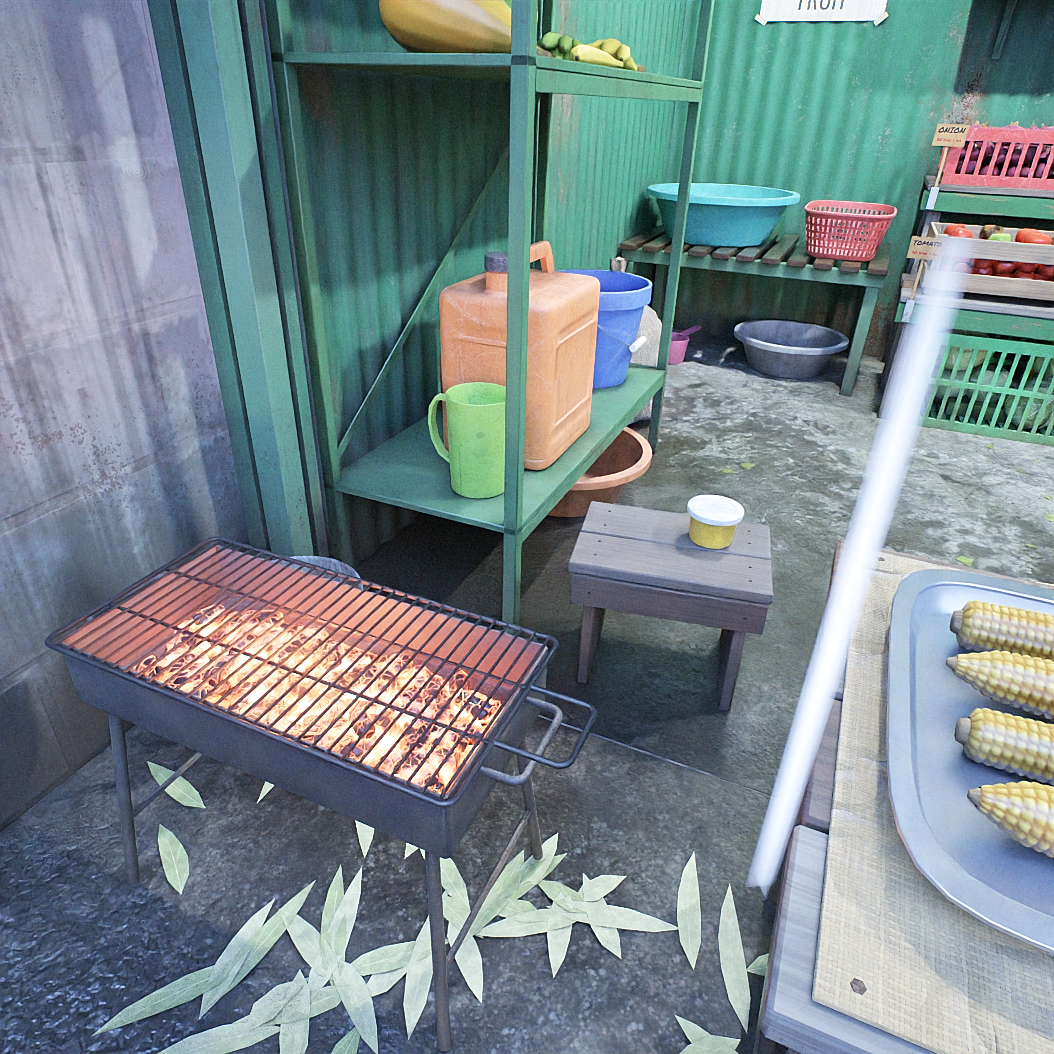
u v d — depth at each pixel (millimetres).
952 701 531
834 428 2339
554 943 877
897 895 401
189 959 851
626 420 1735
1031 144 2445
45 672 1000
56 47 832
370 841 991
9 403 874
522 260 1014
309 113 1145
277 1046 776
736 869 972
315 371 1254
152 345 1036
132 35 908
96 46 872
